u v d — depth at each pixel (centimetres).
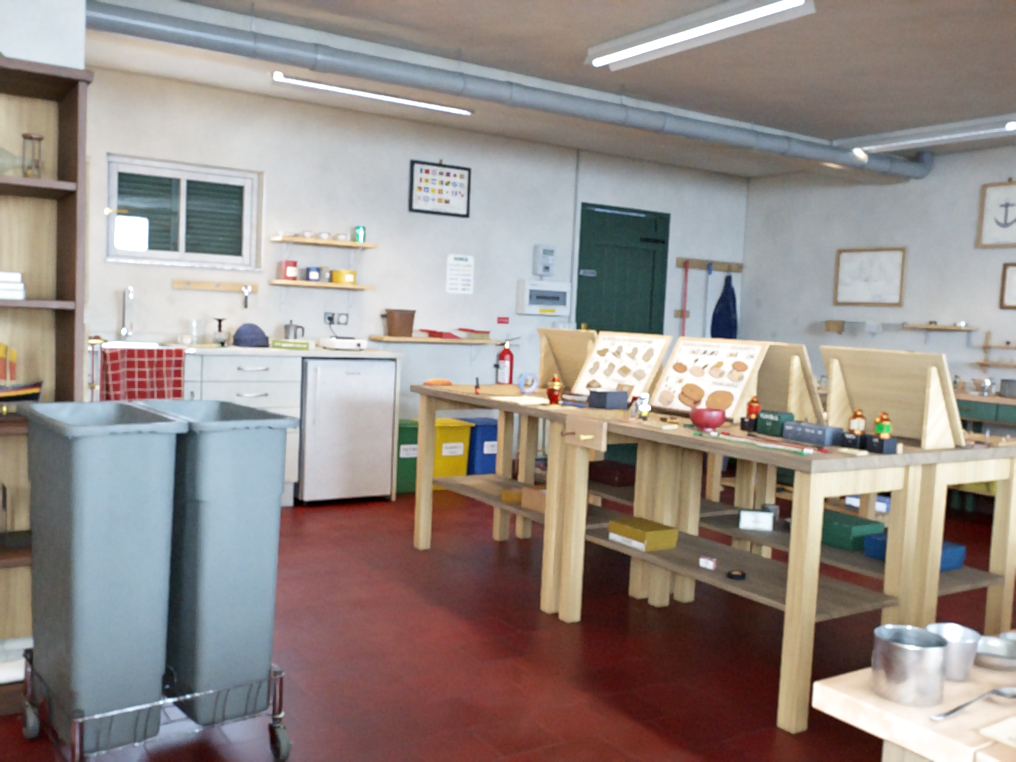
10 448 285.8
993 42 402.1
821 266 739.2
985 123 538.9
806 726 276.7
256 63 428.4
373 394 563.6
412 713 275.6
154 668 225.1
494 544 481.7
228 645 235.7
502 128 639.6
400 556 449.6
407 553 455.8
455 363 660.8
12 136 278.9
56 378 287.9
